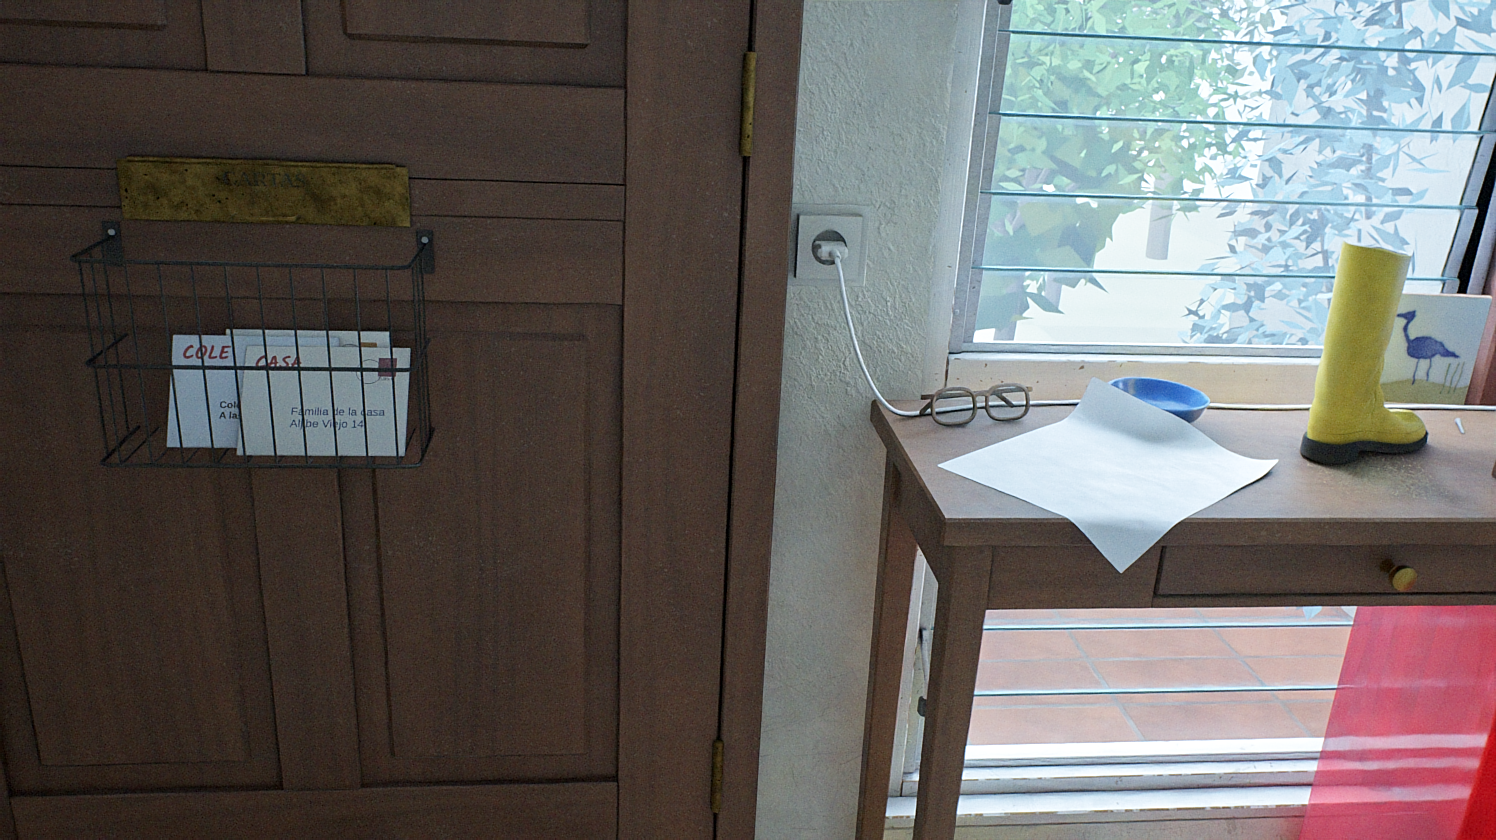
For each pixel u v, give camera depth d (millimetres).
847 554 1449
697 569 1384
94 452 1268
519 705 1428
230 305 1236
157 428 1254
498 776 1468
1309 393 1490
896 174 1294
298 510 1309
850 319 1238
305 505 1308
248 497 1310
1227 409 1388
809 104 1259
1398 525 1115
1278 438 1304
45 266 1192
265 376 1215
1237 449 1265
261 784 1437
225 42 1138
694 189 1232
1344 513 1118
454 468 1316
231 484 1303
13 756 1390
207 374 1215
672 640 1413
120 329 1229
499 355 1276
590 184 1221
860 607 1477
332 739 1413
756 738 1468
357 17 1147
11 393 1237
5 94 1134
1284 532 1105
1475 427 1370
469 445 1308
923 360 1420
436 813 1463
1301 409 1401
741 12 1176
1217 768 1693
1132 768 1684
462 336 1268
